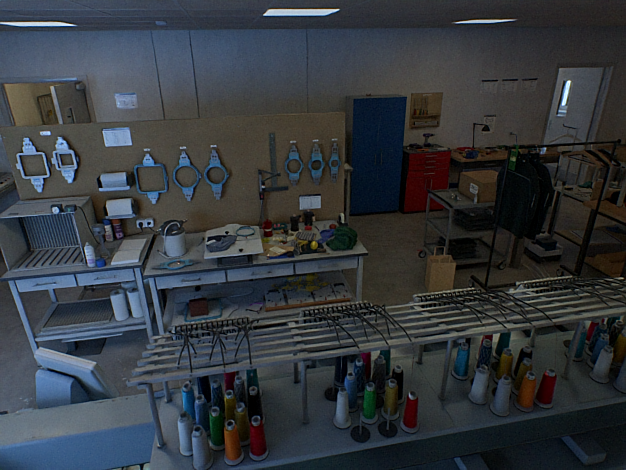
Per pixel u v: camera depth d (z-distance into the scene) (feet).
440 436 4.937
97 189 11.802
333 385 4.375
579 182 25.093
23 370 11.332
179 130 11.596
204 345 4.040
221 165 12.125
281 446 3.863
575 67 22.093
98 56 17.647
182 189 12.118
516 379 4.382
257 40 18.558
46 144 11.101
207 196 12.481
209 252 10.760
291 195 12.973
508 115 22.277
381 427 4.027
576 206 22.296
